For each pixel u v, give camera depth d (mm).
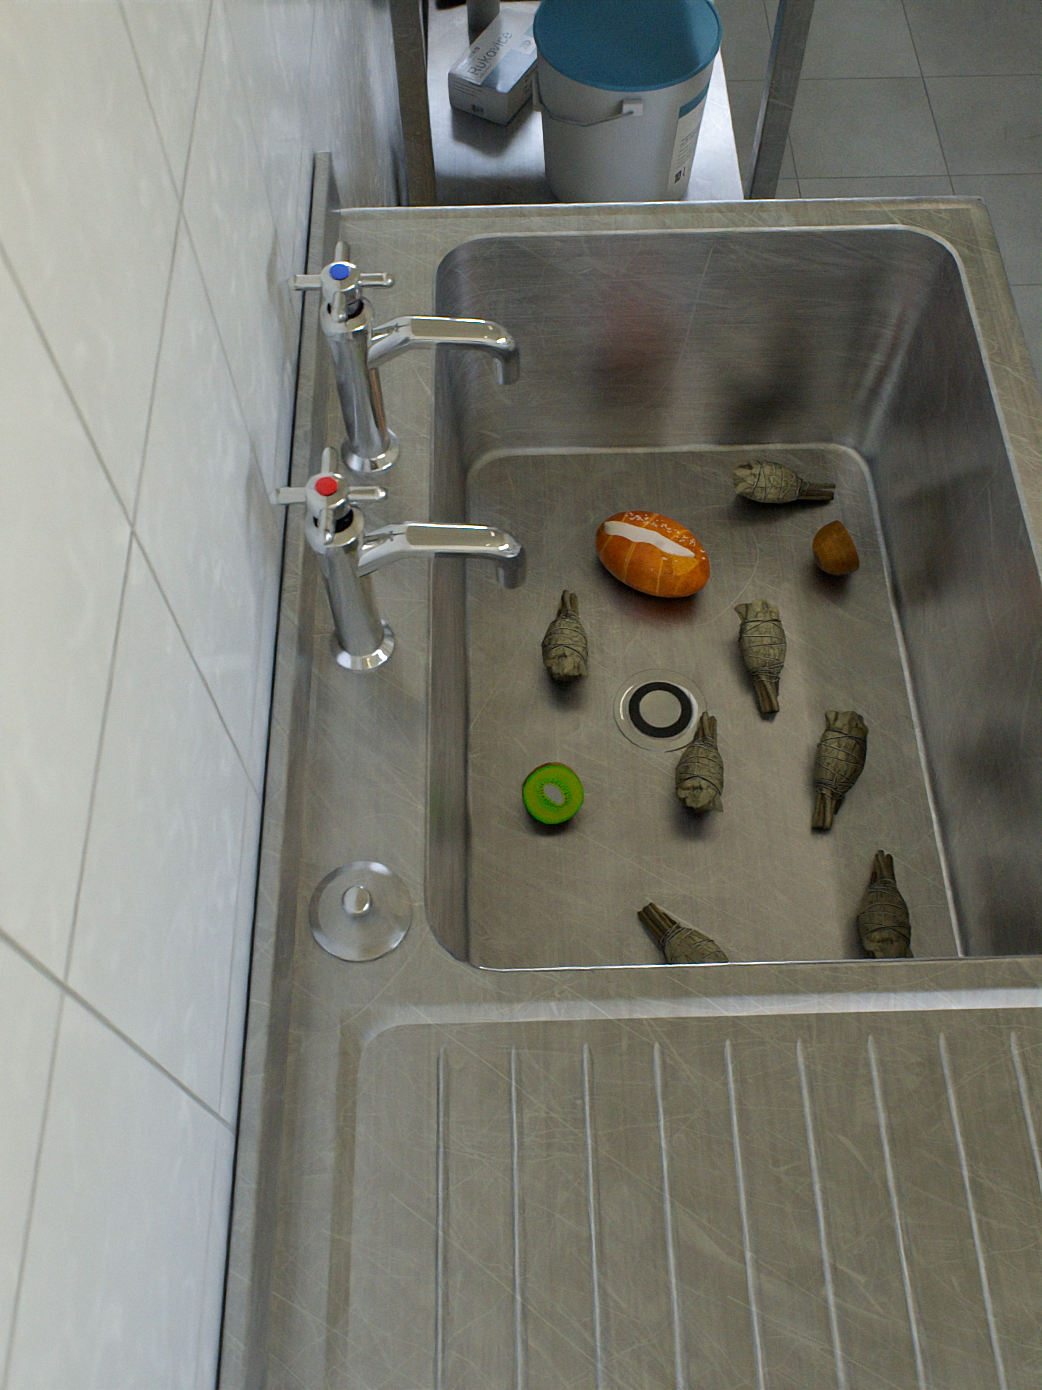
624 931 1113
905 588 1249
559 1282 728
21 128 428
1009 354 1057
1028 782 976
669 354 1254
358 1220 744
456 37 2337
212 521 688
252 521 794
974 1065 786
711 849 1149
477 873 1139
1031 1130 766
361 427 958
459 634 1191
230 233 751
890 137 2533
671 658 1245
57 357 457
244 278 788
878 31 2693
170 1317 570
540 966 1098
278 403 894
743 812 1167
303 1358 704
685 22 1939
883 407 1293
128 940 523
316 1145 758
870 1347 712
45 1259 425
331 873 835
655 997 800
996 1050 790
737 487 1300
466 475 1348
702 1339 714
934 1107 774
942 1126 769
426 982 805
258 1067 720
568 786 1138
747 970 808
